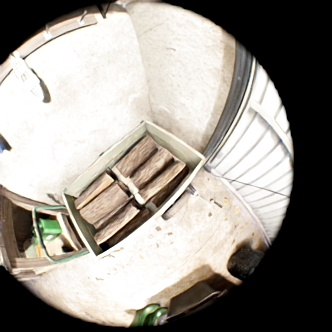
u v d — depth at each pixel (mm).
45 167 503
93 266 583
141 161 661
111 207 540
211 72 226
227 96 253
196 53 197
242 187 469
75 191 661
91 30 155
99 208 524
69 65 260
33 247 545
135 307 247
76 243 602
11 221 227
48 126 392
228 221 498
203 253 452
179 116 627
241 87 150
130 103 648
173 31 149
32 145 372
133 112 722
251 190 386
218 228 511
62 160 574
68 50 195
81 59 270
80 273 537
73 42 172
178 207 497
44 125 372
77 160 663
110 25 163
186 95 451
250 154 309
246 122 259
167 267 483
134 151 634
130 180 702
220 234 476
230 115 295
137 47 348
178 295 258
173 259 509
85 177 650
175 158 693
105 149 784
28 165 402
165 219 546
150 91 651
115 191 541
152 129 693
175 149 633
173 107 609
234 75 140
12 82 110
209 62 191
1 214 177
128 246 650
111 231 445
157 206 554
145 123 709
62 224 662
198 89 359
